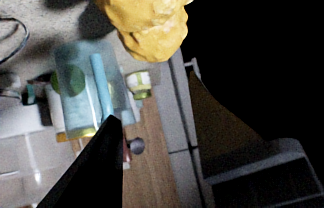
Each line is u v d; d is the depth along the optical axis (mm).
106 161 157
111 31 343
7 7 227
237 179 83
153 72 745
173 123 1116
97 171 149
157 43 213
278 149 74
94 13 278
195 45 2596
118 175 162
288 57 2993
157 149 1091
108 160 159
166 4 126
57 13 259
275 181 76
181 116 1129
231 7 2216
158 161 1090
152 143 1091
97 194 145
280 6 3109
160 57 226
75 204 132
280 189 74
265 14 2052
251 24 2130
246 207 77
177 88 1127
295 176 73
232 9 2213
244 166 77
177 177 1113
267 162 76
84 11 268
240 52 2220
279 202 73
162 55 225
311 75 3098
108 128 167
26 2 226
